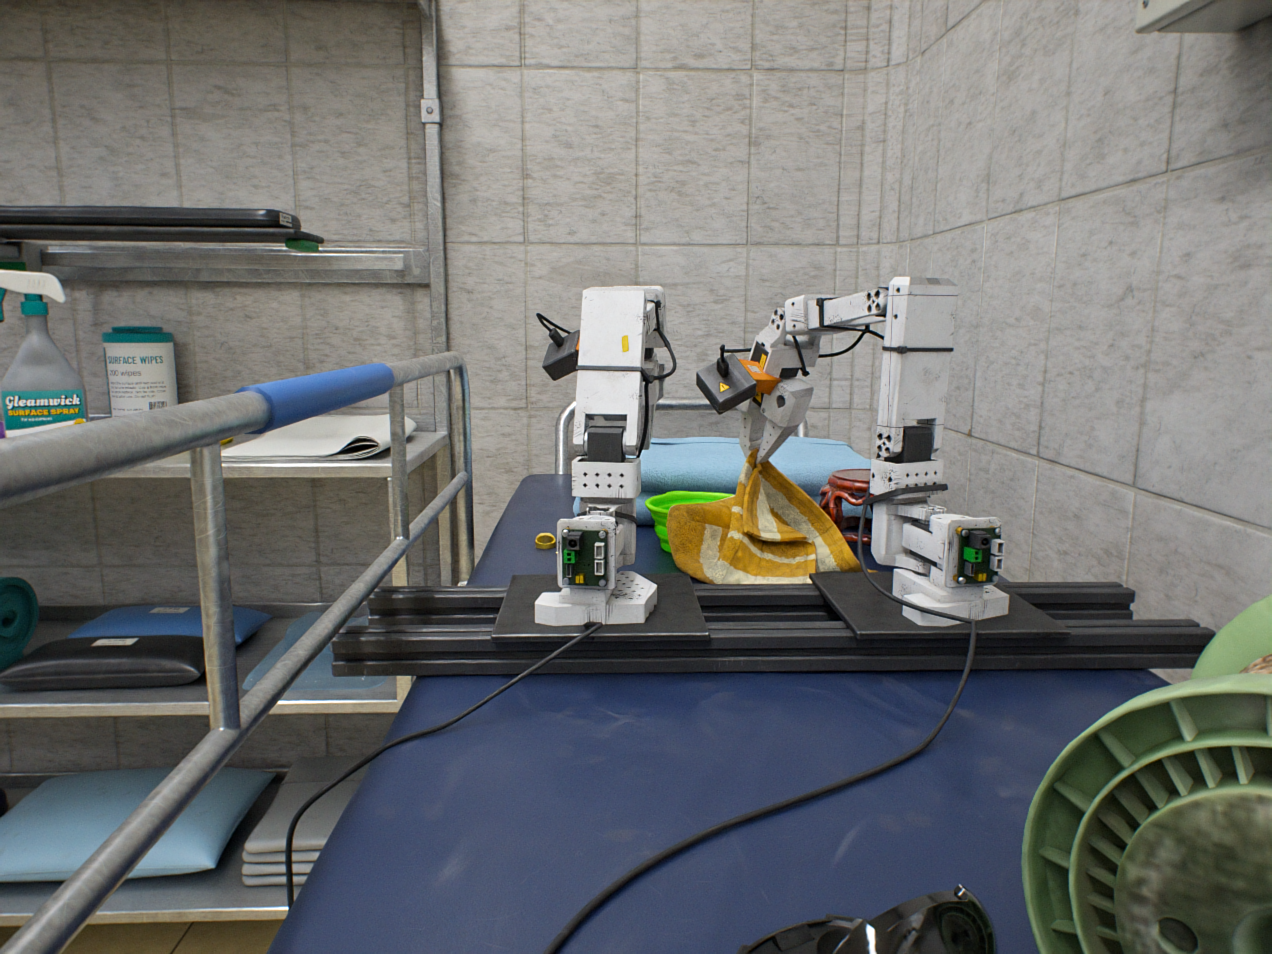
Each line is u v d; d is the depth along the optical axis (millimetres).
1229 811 266
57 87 1568
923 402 732
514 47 1580
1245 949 270
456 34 1573
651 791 506
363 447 1424
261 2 1555
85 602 1724
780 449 1257
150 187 1600
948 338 729
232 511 1704
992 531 666
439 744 563
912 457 736
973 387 1290
